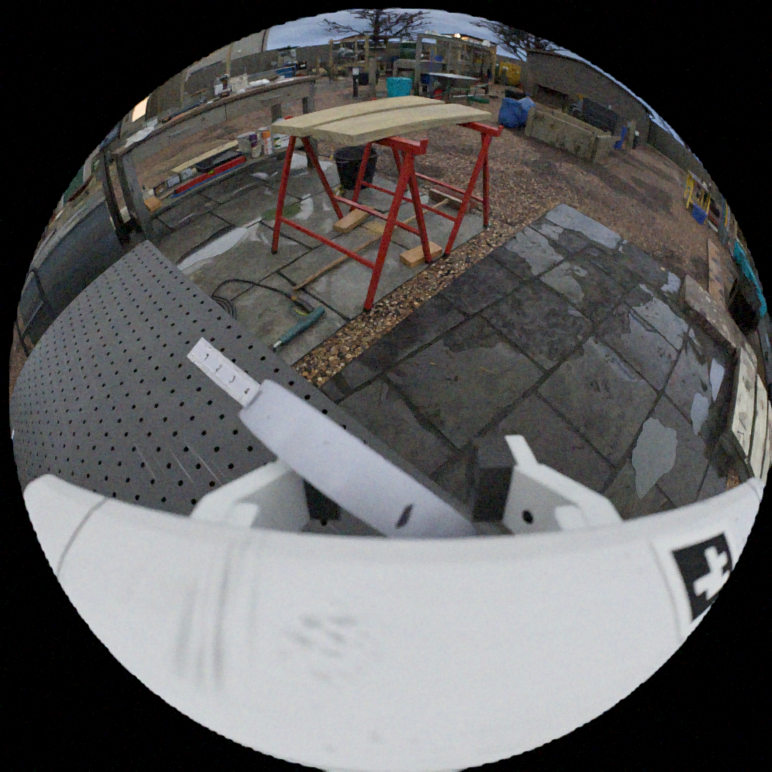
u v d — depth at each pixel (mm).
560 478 72
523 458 81
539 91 6717
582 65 4544
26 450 270
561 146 3387
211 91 1603
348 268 1654
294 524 82
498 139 3219
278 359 369
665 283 1834
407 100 1375
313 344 1382
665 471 1102
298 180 2283
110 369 356
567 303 1595
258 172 2429
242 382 158
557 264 1784
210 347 161
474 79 4097
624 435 1195
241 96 1466
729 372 1440
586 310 1577
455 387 1291
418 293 1572
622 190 2818
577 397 1287
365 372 1315
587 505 61
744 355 1358
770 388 1271
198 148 3220
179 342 380
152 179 2737
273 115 2190
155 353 370
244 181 2333
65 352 371
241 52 6424
